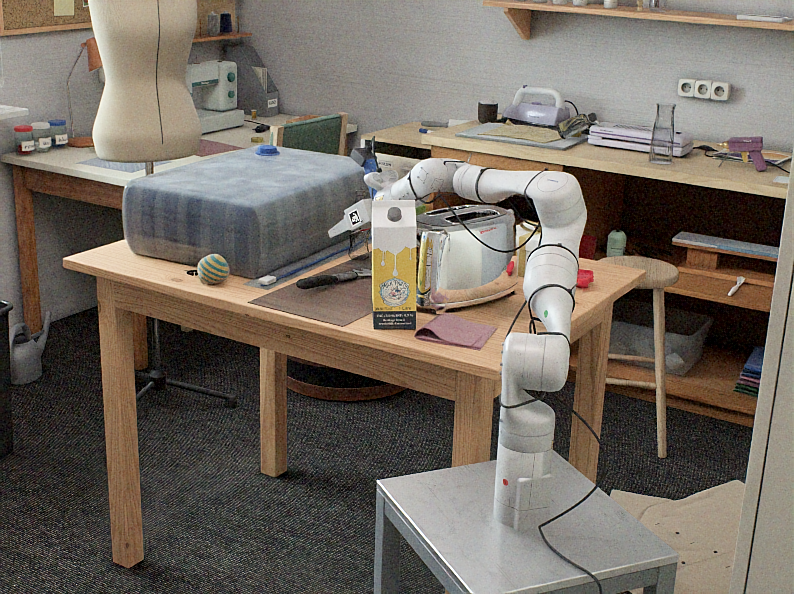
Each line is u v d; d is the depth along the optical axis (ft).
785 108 13.818
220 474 11.779
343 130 14.926
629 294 15.490
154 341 13.039
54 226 15.557
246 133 16.284
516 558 6.049
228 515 10.994
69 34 15.111
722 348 14.885
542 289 6.442
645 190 14.984
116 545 10.060
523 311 8.296
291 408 13.372
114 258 9.237
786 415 4.321
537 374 6.039
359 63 16.945
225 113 16.382
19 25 14.344
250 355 14.900
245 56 17.445
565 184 6.991
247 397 13.633
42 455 12.057
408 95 16.634
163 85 11.945
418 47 16.338
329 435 12.721
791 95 13.740
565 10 14.169
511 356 6.057
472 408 7.622
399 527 6.583
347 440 12.615
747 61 13.917
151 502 11.186
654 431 13.051
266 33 17.720
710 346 14.942
